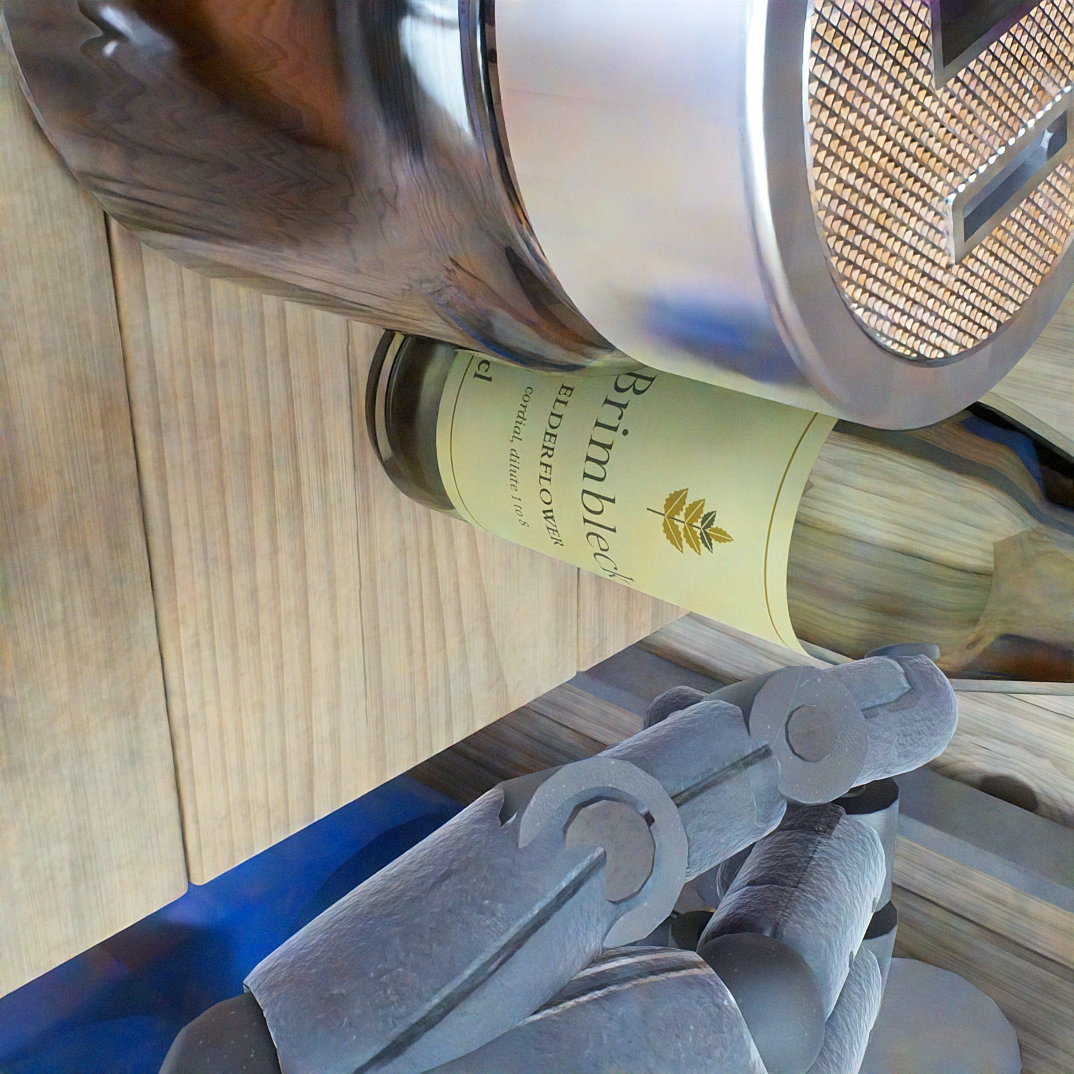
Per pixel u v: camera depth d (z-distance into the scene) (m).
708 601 0.319
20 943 0.341
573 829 0.173
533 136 0.200
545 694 0.756
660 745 0.187
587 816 0.174
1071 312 0.506
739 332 0.202
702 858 0.184
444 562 0.416
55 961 0.351
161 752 0.357
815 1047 0.175
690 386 0.316
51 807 0.337
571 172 0.199
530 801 0.173
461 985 0.158
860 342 0.209
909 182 0.207
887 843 0.213
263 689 0.377
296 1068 0.152
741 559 0.303
